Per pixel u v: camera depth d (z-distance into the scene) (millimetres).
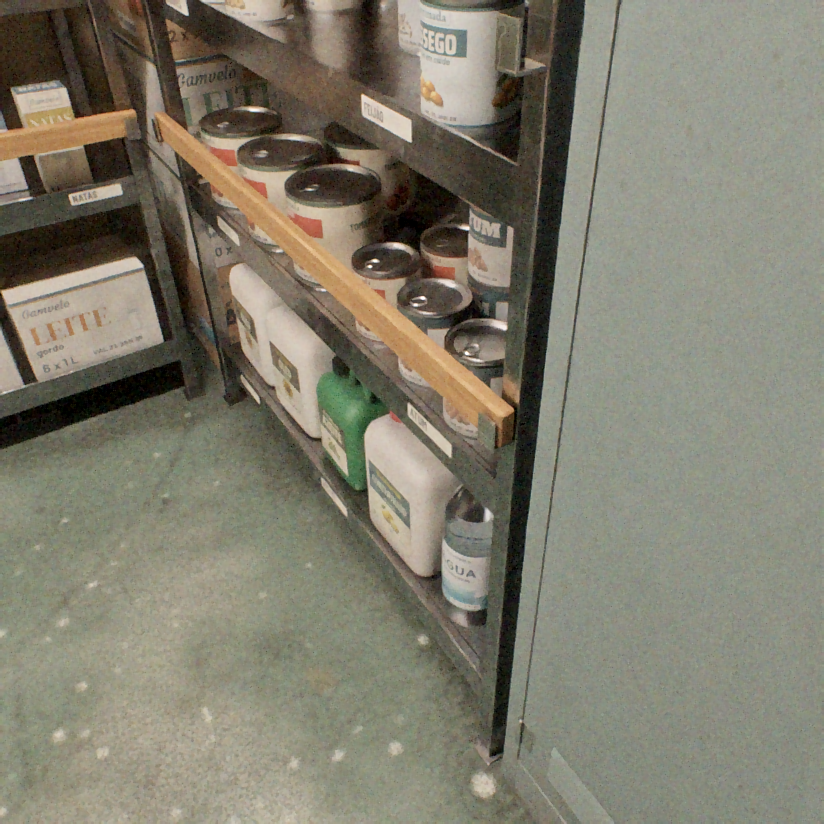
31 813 1175
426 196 1559
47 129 1447
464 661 1174
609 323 621
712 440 570
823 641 548
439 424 966
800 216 450
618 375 634
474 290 1064
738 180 476
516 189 663
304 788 1193
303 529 1604
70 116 1511
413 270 1093
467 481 949
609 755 877
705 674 676
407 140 791
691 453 593
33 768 1227
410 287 1054
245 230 1453
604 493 708
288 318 1519
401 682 1328
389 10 1202
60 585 1503
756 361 512
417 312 1004
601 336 635
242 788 1195
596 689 849
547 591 866
